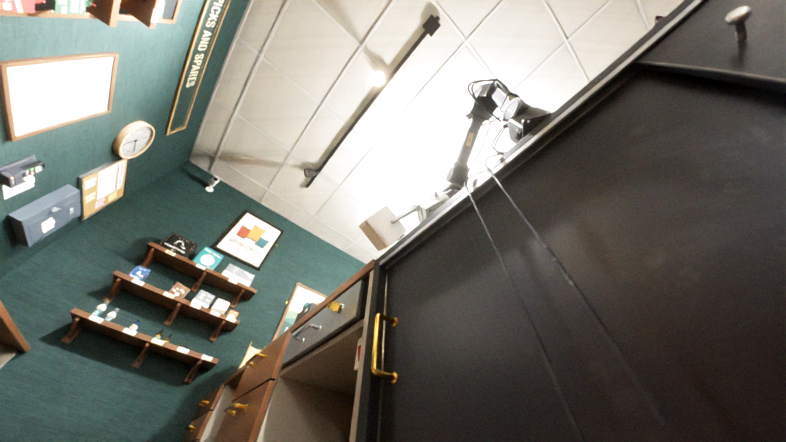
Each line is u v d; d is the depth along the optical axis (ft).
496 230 1.235
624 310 0.644
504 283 1.021
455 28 5.837
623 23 5.619
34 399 3.042
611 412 0.542
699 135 0.705
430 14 5.666
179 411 4.312
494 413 0.755
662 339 0.544
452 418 0.852
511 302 0.945
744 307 0.448
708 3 0.825
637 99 0.974
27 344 3.196
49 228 3.798
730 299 0.476
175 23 4.015
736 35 0.656
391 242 2.140
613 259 0.740
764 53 0.582
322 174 8.426
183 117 6.109
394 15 5.679
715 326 0.475
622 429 0.507
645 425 0.480
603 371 0.604
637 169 0.827
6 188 2.879
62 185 3.852
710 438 0.385
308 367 2.063
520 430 0.672
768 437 0.323
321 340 1.870
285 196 9.000
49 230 3.825
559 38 5.921
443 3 5.525
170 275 5.669
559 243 0.923
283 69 6.387
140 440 3.676
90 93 3.339
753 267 0.466
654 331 0.565
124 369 4.110
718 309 0.485
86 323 3.920
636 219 0.746
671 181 0.714
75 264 4.441
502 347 0.868
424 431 0.903
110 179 4.938
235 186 8.698
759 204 0.506
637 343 0.580
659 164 0.771
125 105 4.184
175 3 3.659
